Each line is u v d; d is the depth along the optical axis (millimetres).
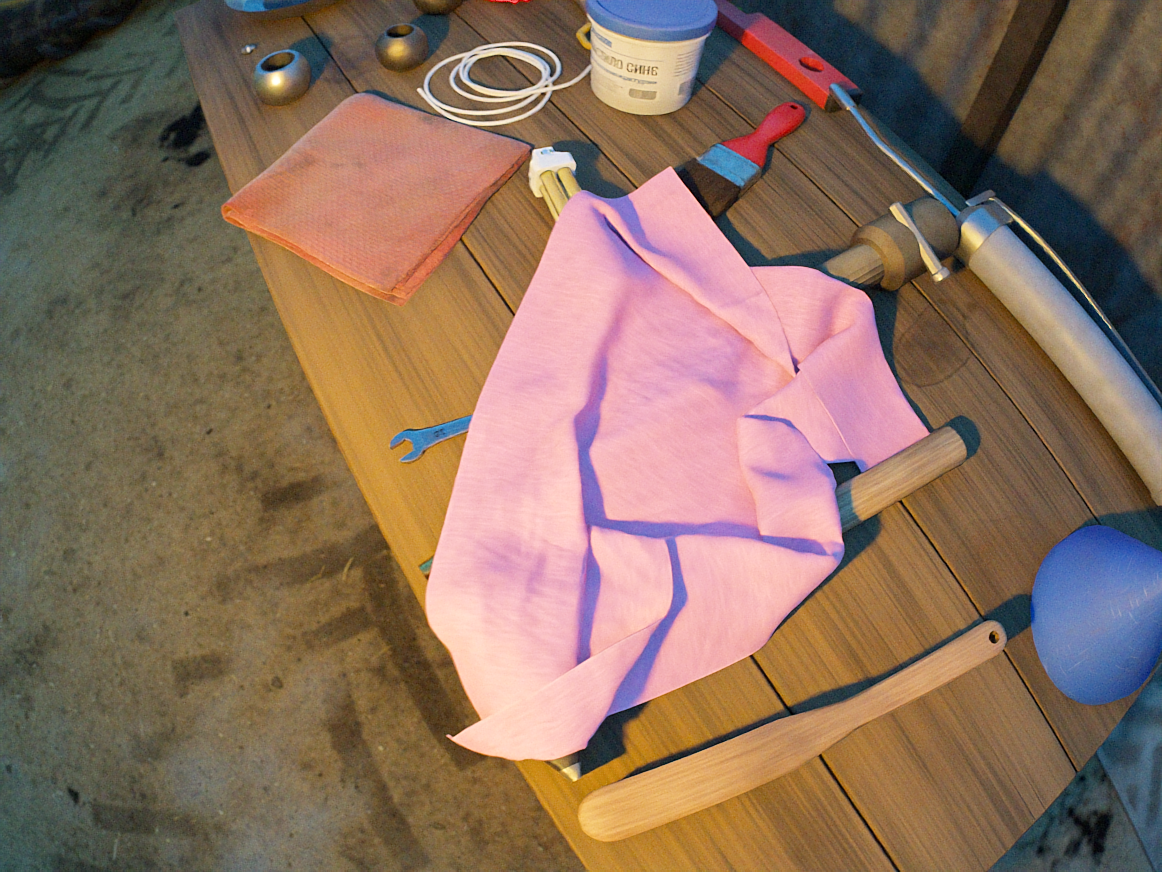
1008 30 749
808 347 509
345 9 746
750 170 601
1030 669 424
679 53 583
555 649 379
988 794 384
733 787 357
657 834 376
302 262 552
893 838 373
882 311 557
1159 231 747
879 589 450
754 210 599
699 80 689
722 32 740
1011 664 427
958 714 411
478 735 385
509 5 748
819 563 409
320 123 619
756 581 419
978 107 880
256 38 719
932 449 473
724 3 739
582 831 376
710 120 655
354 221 566
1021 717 408
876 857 368
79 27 2056
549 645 379
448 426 485
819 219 600
